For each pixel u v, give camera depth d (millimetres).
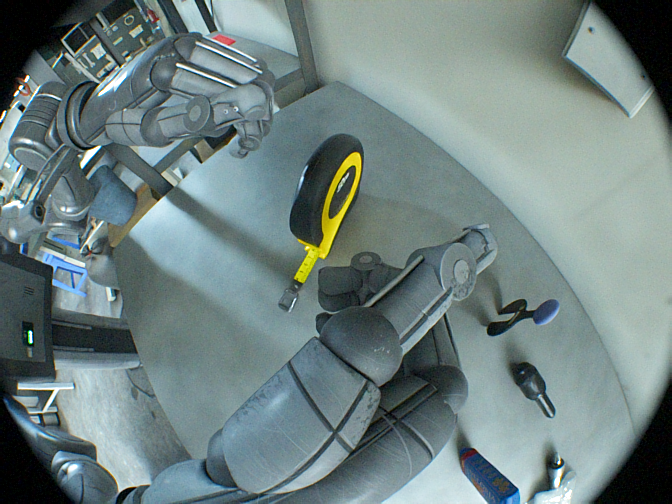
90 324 587
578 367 188
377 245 284
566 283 231
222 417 234
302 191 188
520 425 183
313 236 212
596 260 182
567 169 171
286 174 336
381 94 371
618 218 130
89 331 569
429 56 231
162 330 280
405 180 310
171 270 309
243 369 253
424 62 245
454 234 277
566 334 209
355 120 359
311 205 190
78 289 1184
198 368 258
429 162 316
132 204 940
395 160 322
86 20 221
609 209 138
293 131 366
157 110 96
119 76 79
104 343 622
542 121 166
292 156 347
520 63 141
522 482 147
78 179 190
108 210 803
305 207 191
